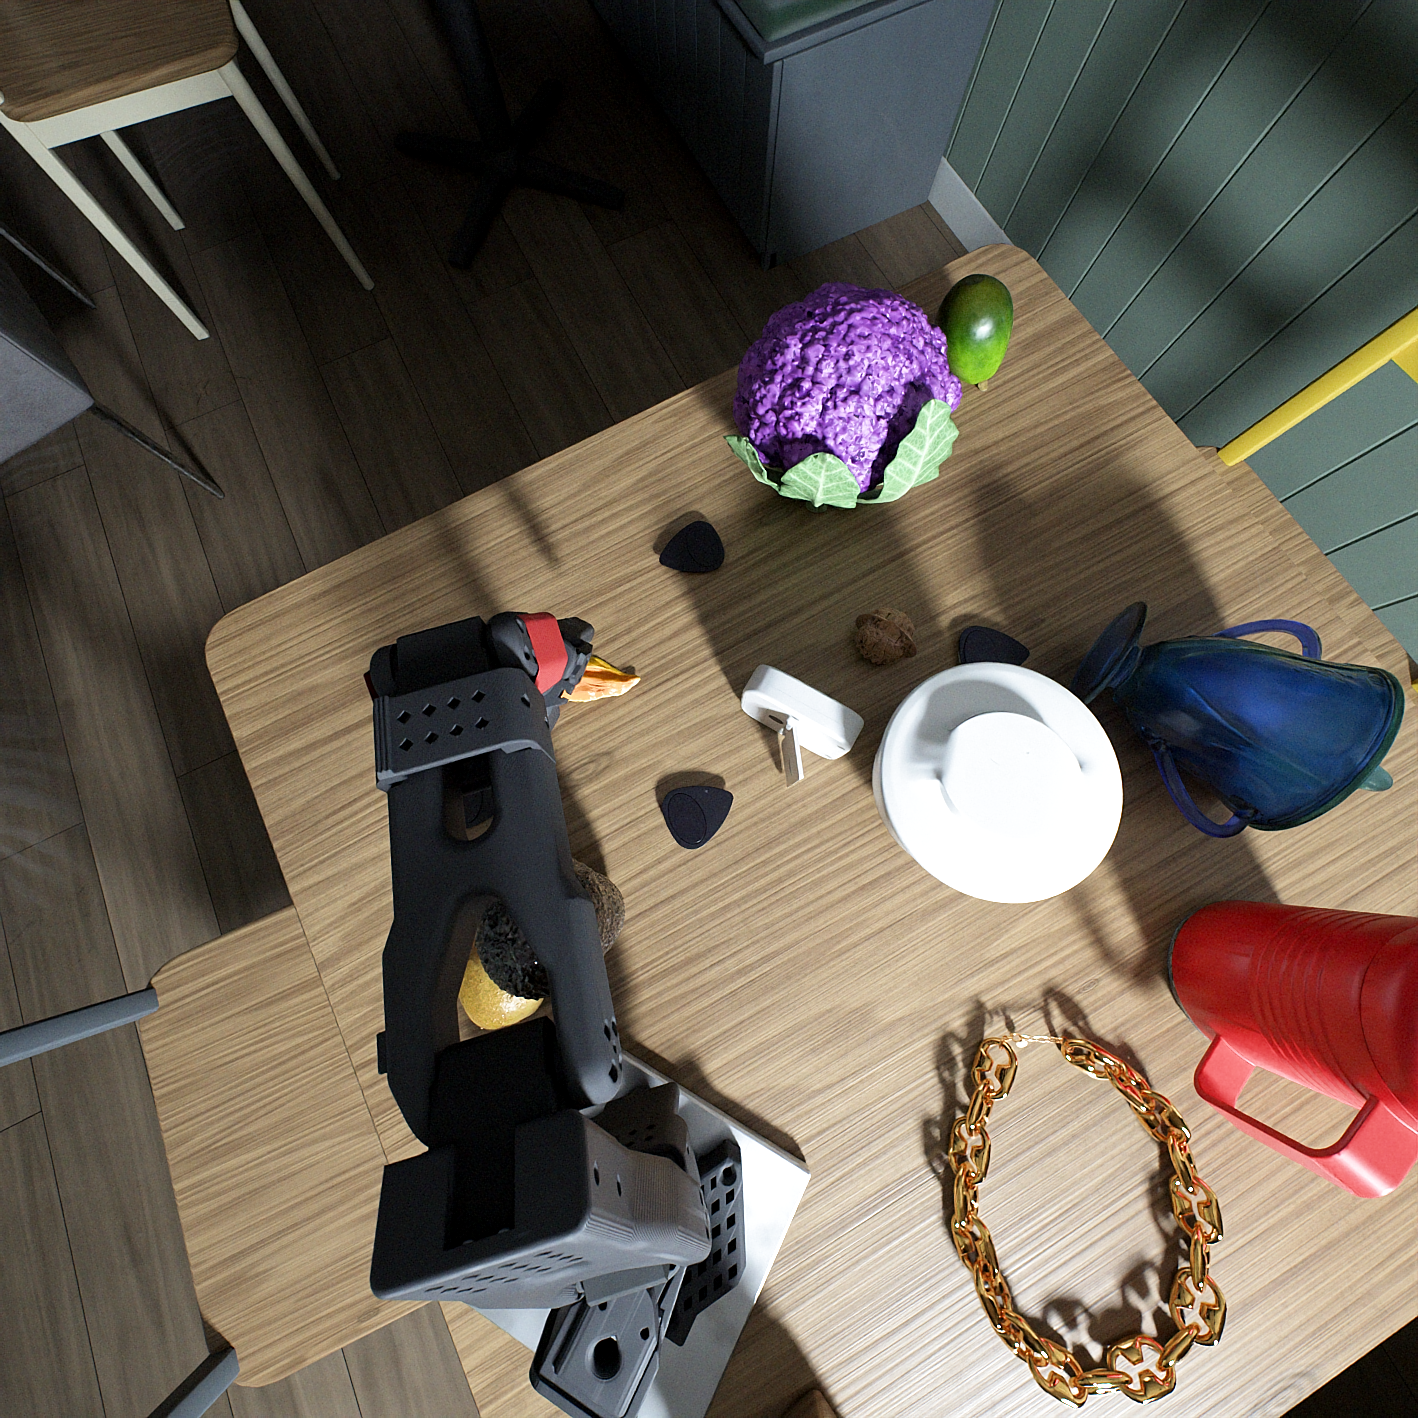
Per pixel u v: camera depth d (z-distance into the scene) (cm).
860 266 140.2
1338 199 81.4
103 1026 58.9
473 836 38.7
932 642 41.0
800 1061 35.3
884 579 42.2
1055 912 36.9
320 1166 60.4
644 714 40.3
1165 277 105.0
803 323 34.0
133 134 154.9
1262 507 74.7
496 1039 16.6
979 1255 31.9
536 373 135.4
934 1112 34.6
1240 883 37.0
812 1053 35.4
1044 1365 30.7
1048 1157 33.9
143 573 126.1
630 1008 36.2
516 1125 14.6
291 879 38.4
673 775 39.3
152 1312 96.0
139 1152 101.3
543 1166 13.9
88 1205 99.6
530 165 143.0
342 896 38.1
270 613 42.6
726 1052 35.5
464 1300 15.4
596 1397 25.3
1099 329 120.2
